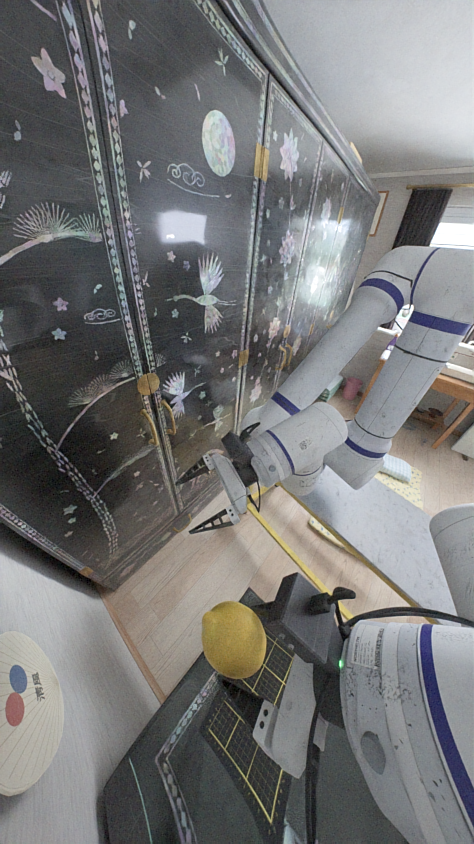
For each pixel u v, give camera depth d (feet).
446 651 0.340
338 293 4.791
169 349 1.899
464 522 0.703
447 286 1.287
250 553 3.885
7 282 0.938
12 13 0.626
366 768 0.311
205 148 1.322
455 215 5.041
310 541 4.100
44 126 0.781
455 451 6.355
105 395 1.619
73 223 1.028
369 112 3.288
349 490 2.841
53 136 0.815
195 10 0.933
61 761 0.852
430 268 1.342
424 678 0.322
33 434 1.327
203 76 1.097
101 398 1.604
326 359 1.660
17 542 1.837
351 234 3.902
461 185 4.502
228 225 1.767
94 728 1.125
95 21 0.743
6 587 1.309
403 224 5.661
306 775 0.333
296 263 2.863
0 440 1.187
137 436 2.059
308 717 0.418
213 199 1.553
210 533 4.157
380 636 0.436
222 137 1.364
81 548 2.102
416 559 2.107
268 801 0.880
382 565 2.070
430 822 0.257
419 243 5.557
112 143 0.976
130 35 0.822
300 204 2.356
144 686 2.151
